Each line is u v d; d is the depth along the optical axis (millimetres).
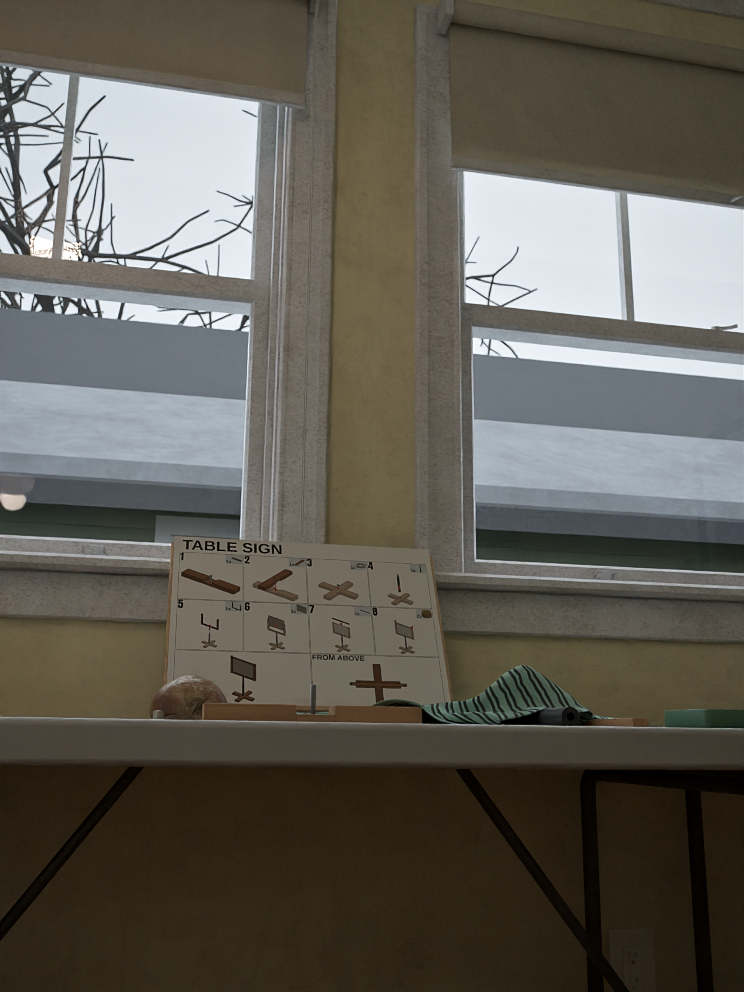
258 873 1506
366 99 1877
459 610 1659
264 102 1782
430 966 1528
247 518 1695
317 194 1786
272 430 1711
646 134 1950
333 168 1804
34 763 911
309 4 1855
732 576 1871
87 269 1739
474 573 1760
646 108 1966
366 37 1910
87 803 1478
